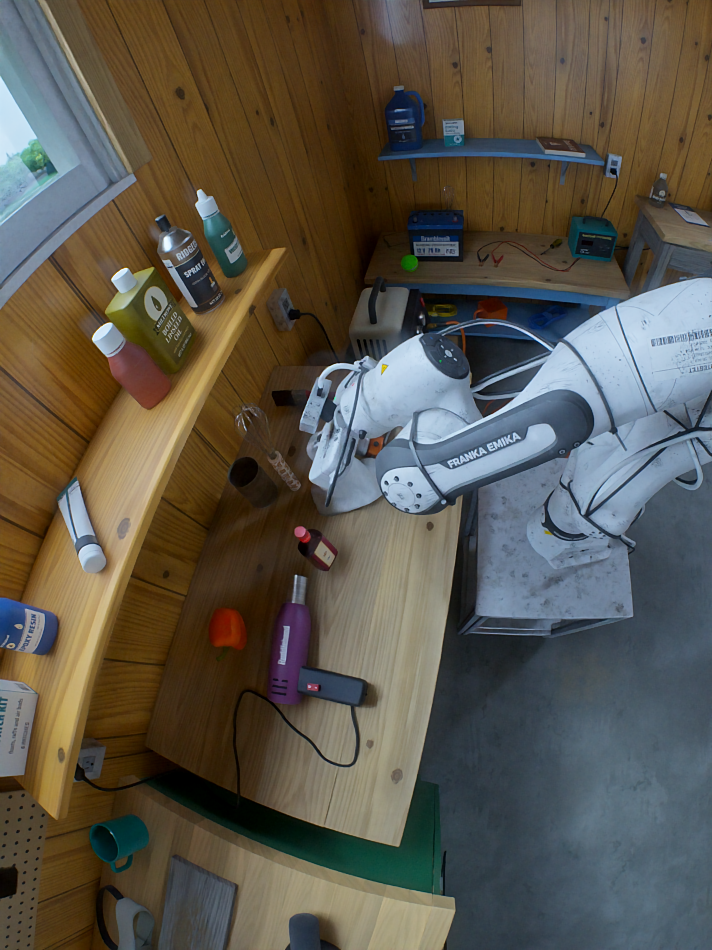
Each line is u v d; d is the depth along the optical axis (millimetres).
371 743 573
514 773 1059
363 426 513
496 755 1110
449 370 403
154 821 486
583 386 284
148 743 622
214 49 533
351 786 537
